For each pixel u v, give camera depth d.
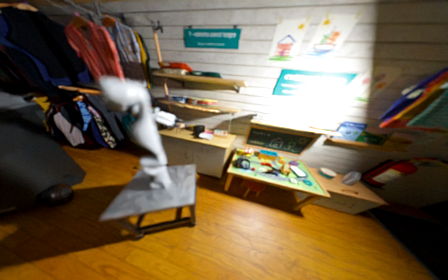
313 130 0.864
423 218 1.165
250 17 0.719
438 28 0.568
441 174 1.005
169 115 0.686
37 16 0.842
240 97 1.049
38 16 0.845
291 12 0.663
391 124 0.747
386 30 0.613
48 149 0.847
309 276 0.669
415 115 0.664
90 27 0.726
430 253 0.858
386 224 1.048
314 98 0.891
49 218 0.795
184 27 0.841
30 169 0.698
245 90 0.999
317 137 1.073
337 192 0.955
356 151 1.068
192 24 0.818
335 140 0.983
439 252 0.872
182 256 0.688
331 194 1.006
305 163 1.318
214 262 0.679
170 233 0.792
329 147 1.116
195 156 1.170
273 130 1.152
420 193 1.174
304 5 0.638
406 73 0.688
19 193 0.692
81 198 0.955
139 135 0.389
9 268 0.573
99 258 0.641
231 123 1.198
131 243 0.718
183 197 0.590
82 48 0.832
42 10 1.047
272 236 0.848
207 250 0.728
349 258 0.774
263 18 0.707
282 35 0.729
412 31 0.593
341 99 0.852
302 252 0.776
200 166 1.263
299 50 0.752
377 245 0.872
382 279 0.693
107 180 1.164
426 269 0.763
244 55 0.848
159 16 0.841
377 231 0.978
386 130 0.890
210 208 1.003
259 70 0.880
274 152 1.248
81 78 1.159
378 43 0.647
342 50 0.700
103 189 1.060
